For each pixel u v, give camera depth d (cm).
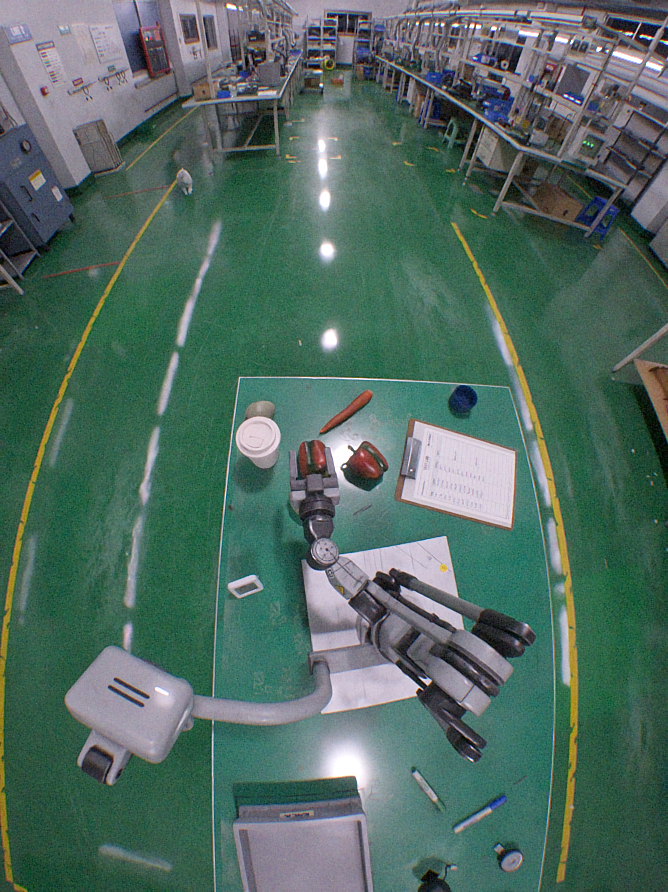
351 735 49.1
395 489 69.9
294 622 58.8
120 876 67.6
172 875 71.2
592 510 141.7
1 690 102.0
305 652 56.3
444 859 35.1
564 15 95.6
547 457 154.9
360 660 47.1
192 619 125.0
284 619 59.0
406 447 72.7
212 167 305.6
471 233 244.0
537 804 38.5
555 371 179.8
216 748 47.6
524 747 45.0
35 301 213.0
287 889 32.9
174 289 207.2
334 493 47.3
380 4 597.3
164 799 89.1
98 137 276.1
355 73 636.2
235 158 316.5
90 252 237.2
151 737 16.0
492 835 36.5
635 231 300.2
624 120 258.9
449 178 299.7
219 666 54.9
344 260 218.3
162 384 173.6
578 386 175.5
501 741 46.3
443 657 22.0
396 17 420.6
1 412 168.2
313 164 302.2
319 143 338.9
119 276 217.8
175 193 277.4
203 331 189.3
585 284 224.8
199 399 169.2
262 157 314.9
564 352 187.2
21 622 118.2
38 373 180.2
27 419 165.6
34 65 159.7
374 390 80.3
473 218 257.4
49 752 92.4
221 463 154.5
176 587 130.4
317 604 58.8
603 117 140.6
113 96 318.3
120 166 327.9
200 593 129.7
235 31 699.0
